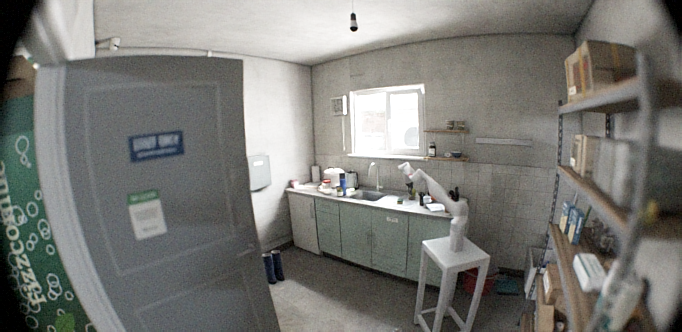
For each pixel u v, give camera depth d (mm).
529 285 1707
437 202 2354
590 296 575
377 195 2853
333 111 3193
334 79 3162
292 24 1843
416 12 1664
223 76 1021
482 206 2316
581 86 797
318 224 2932
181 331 871
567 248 965
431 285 2221
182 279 912
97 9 698
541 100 1772
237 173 1148
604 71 620
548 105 1738
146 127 762
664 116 385
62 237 471
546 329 791
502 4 1294
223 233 1100
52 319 401
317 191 2988
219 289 1074
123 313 642
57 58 361
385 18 1815
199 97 942
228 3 1282
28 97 356
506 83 1951
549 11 1172
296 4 1485
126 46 1350
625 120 752
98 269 580
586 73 714
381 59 2703
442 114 2420
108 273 617
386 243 2389
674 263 266
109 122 623
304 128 3395
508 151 2073
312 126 3522
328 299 2191
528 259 1940
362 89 2939
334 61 3106
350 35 2225
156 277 805
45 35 222
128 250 707
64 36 313
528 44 1713
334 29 2046
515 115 1965
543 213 1917
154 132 794
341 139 3274
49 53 295
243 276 1194
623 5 475
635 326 304
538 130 1849
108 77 583
